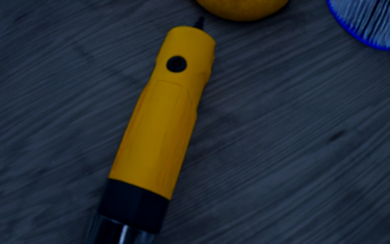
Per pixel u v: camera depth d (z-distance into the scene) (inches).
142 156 6.38
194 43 7.63
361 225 7.24
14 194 7.88
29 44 9.94
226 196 7.79
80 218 7.64
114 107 8.83
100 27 9.99
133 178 6.15
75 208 7.74
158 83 7.17
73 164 8.22
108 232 5.53
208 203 7.74
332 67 9.13
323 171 7.91
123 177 6.20
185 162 8.16
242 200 7.73
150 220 6.14
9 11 10.77
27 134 8.60
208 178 7.99
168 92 7.02
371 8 7.98
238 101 8.77
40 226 7.53
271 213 7.57
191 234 7.45
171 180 6.61
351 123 8.40
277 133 8.37
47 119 8.76
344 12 9.39
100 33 9.88
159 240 6.03
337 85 8.88
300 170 7.96
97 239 5.49
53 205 7.77
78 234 7.47
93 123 8.66
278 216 7.53
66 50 9.70
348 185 7.71
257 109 8.66
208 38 7.90
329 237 7.21
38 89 9.18
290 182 7.85
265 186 7.84
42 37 10.01
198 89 7.57
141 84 9.07
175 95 7.02
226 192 7.83
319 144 8.20
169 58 7.45
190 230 7.49
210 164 8.12
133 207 5.92
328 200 7.60
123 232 5.55
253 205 7.67
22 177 8.08
